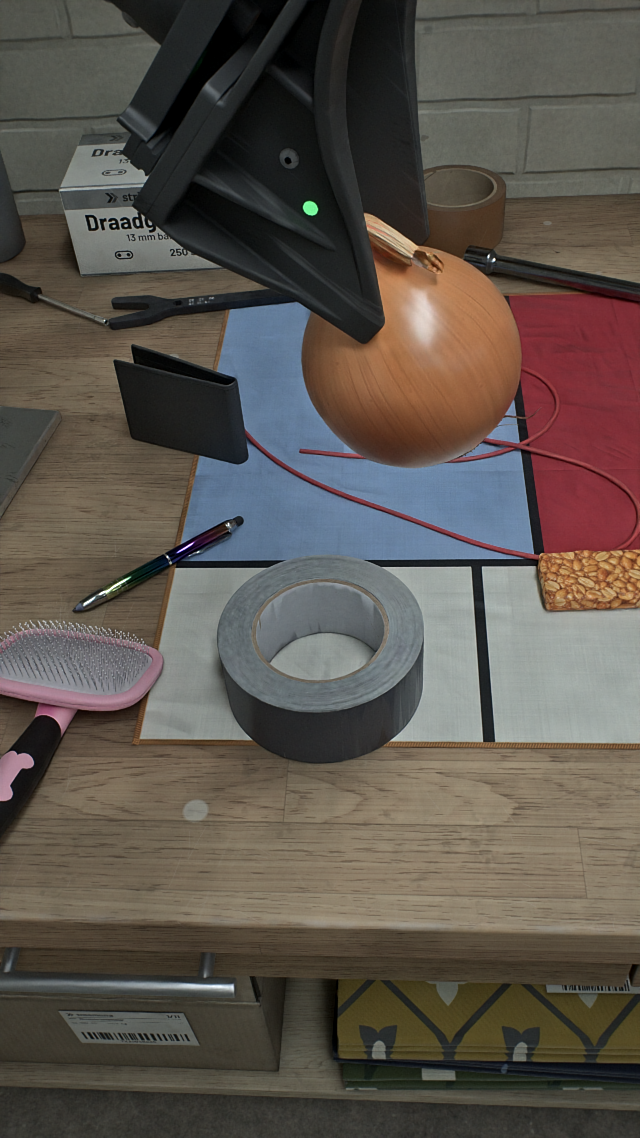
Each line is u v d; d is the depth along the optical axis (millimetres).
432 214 958
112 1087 1132
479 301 347
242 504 757
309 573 633
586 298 919
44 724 605
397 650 586
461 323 342
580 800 569
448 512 737
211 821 575
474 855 550
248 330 919
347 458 786
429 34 955
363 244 311
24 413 837
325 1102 1285
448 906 531
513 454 777
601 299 917
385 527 730
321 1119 1272
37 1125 1288
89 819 581
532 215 1033
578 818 561
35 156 1061
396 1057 1024
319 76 262
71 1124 1286
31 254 1044
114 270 1000
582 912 524
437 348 340
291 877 548
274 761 600
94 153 991
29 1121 1292
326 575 631
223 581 703
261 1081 1119
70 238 1063
